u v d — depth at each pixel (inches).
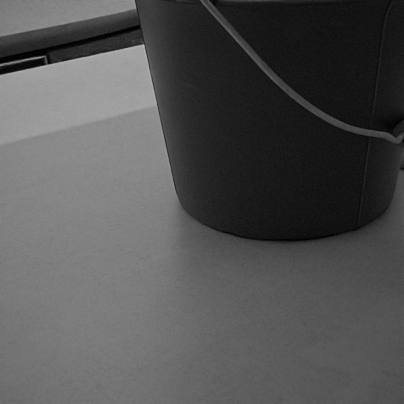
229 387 24.66
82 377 25.33
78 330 27.47
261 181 30.61
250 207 31.37
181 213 34.39
